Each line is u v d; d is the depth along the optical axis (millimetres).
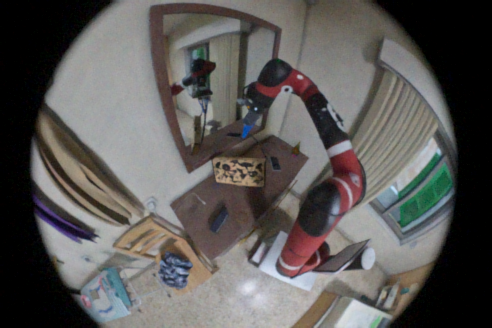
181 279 611
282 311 715
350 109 666
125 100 231
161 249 938
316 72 691
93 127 170
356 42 262
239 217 696
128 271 612
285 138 1372
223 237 613
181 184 705
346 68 484
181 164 617
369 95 468
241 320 644
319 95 300
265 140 1169
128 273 621
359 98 552
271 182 868
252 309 759
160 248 913
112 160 291
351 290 687
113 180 325
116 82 165
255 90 350
